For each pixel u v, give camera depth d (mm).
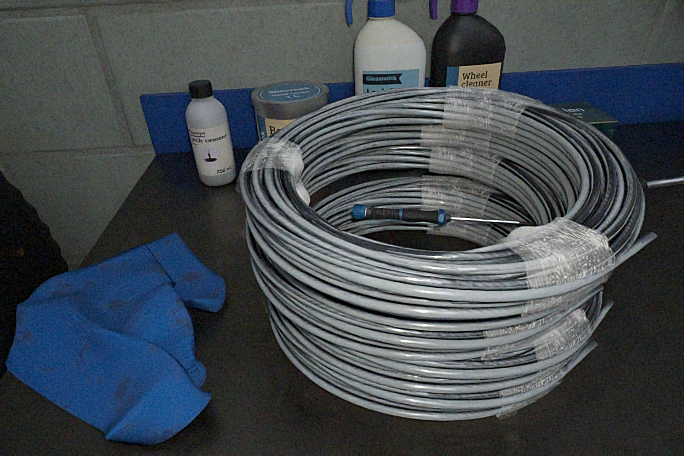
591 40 758
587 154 344
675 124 806
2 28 698
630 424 331
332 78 767
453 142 485
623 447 317
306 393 366
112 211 878
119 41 718
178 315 390
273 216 299
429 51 752
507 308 257
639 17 742
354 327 302
